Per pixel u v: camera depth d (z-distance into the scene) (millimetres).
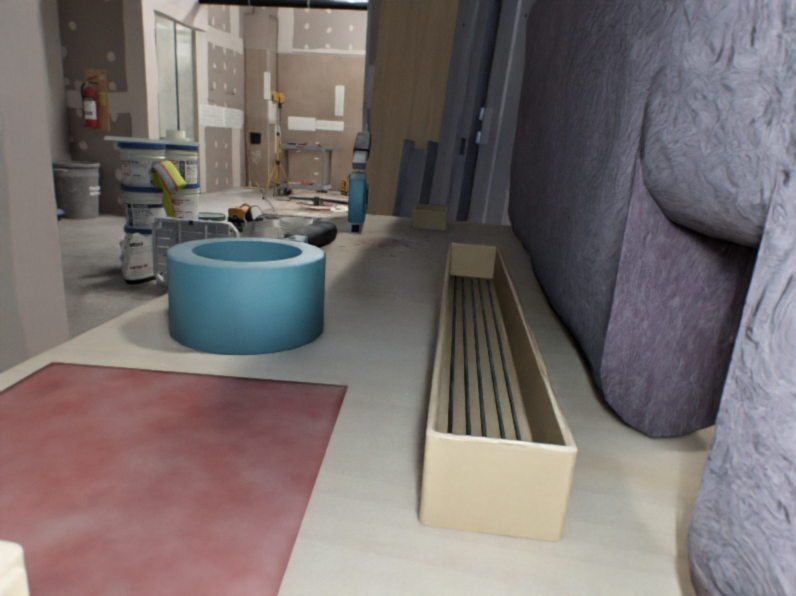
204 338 371
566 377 371
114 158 6271
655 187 244
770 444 131
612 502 241
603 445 287
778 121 148
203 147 8847
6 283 1749
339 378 347
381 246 787
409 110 2263
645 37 263
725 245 260
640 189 258
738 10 169
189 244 416
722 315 270
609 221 291
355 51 10212
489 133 1830
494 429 289
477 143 1895
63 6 5912
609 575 199
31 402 290
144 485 229
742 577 133
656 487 254
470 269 621
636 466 270
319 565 195
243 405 302
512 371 366
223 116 9450
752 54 163
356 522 218
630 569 202
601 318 300
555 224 473
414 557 201
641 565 205
